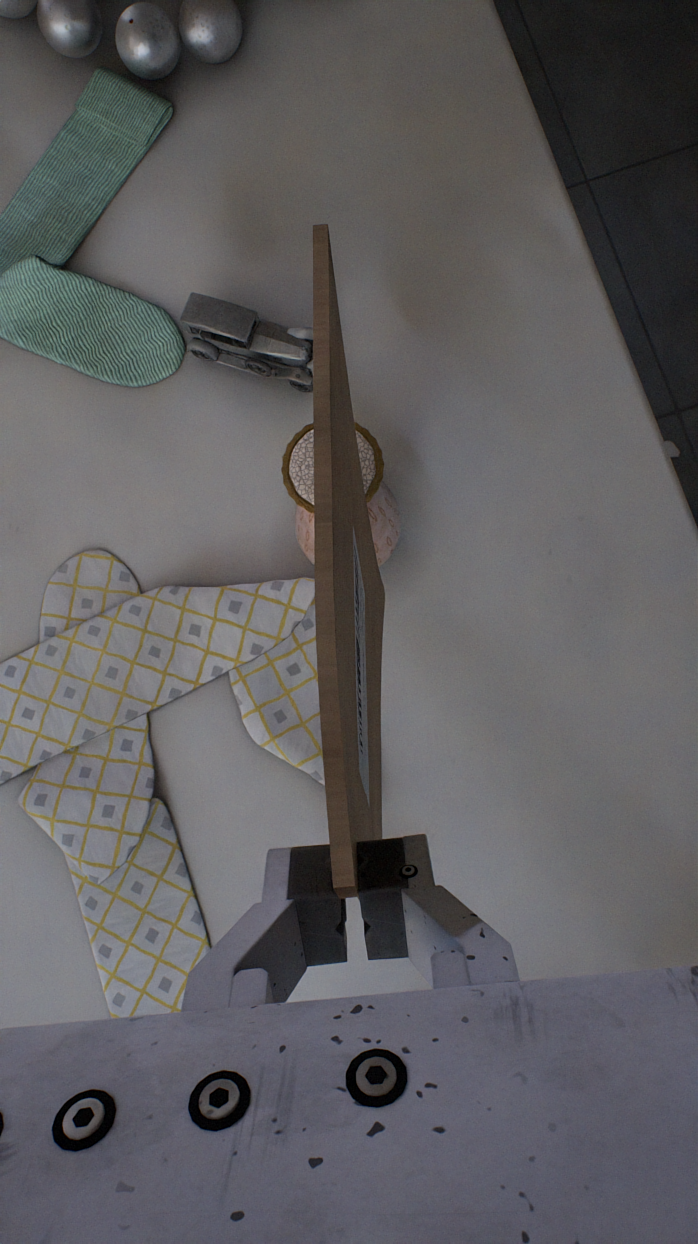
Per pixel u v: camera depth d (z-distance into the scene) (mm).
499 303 537
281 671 514
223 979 136
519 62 1361
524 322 534
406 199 551
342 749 142
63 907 510
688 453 1259
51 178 568
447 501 523
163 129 571
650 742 495
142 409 546
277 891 156
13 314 552
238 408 541
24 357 557
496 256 541
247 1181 99
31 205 567
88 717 518
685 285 1293
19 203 568
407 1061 110
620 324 1293
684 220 1306
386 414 533
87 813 502
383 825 501
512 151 549
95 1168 102
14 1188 101
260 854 505
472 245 543
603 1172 95
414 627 515
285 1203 96
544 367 529
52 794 506
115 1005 498
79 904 508
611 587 509
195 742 516
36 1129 108
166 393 546
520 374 530
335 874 136
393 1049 112
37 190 568
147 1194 98
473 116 554
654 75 1340
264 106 567
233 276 553
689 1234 88
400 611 517
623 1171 95
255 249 554
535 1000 117
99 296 555
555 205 542
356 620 233
